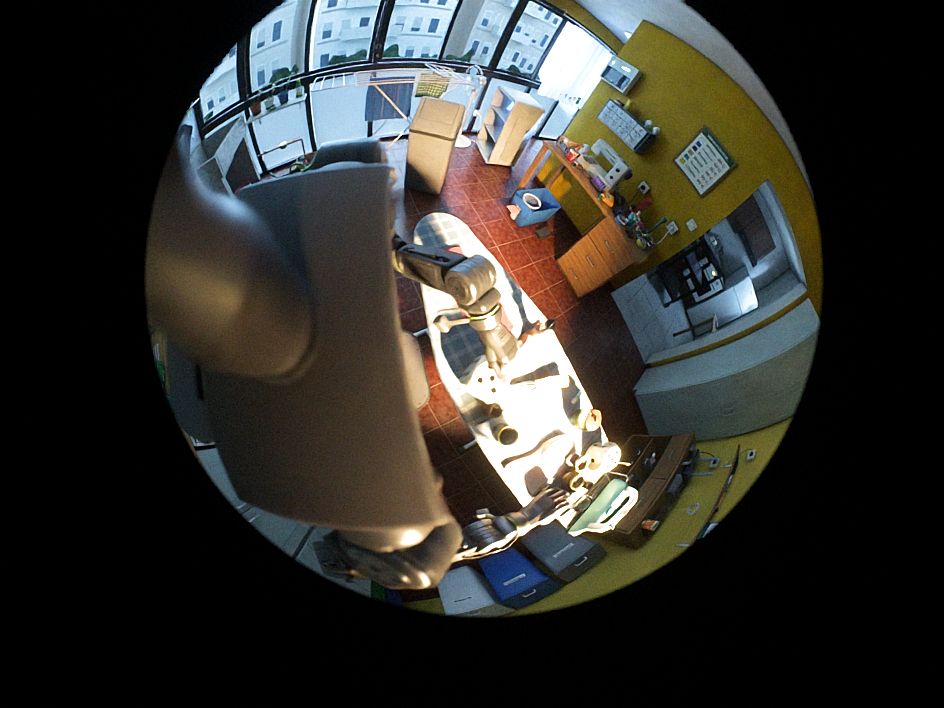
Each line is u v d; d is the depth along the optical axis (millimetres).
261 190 108
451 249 667
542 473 447
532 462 458
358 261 119
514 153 2267
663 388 1318
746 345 734
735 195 736
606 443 494
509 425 496
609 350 1798
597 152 1436
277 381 71
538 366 597
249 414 53
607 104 1242
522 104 1669
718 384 807
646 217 1536
